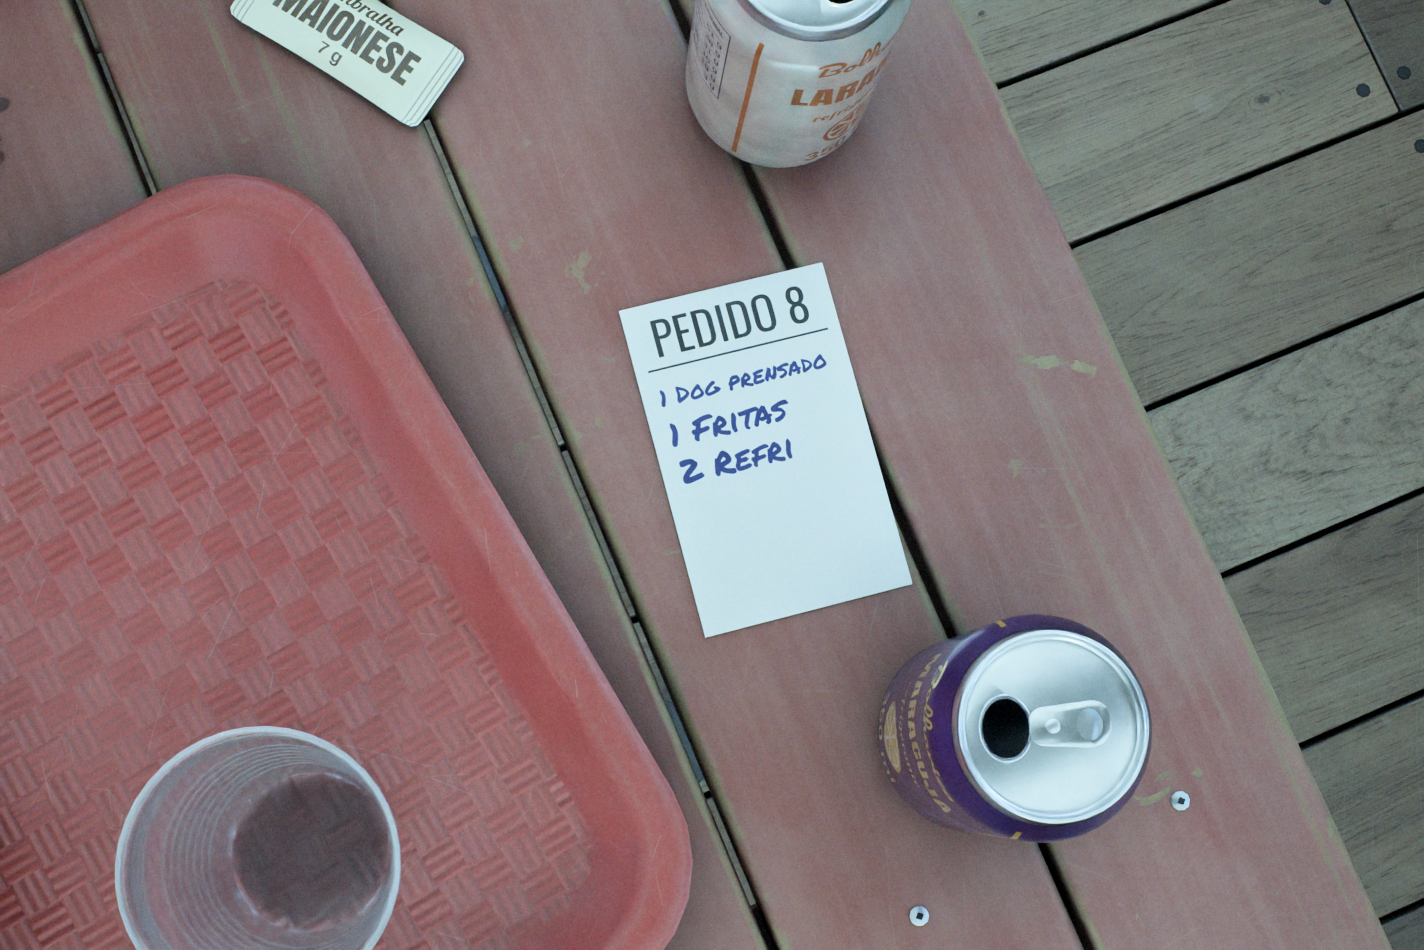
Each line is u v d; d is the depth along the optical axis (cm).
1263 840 65.2
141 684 63.2
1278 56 149.3
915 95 68.6
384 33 66.9
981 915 64.1
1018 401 67.0
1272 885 64.9
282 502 64.4
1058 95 147.6
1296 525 143.5
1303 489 143.9
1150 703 65.6
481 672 64.0
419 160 67.0
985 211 68.1
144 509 64.1
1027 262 67.9
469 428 65.6
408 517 64.5
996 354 67.3
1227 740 65.6
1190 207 146.9
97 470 64.2
